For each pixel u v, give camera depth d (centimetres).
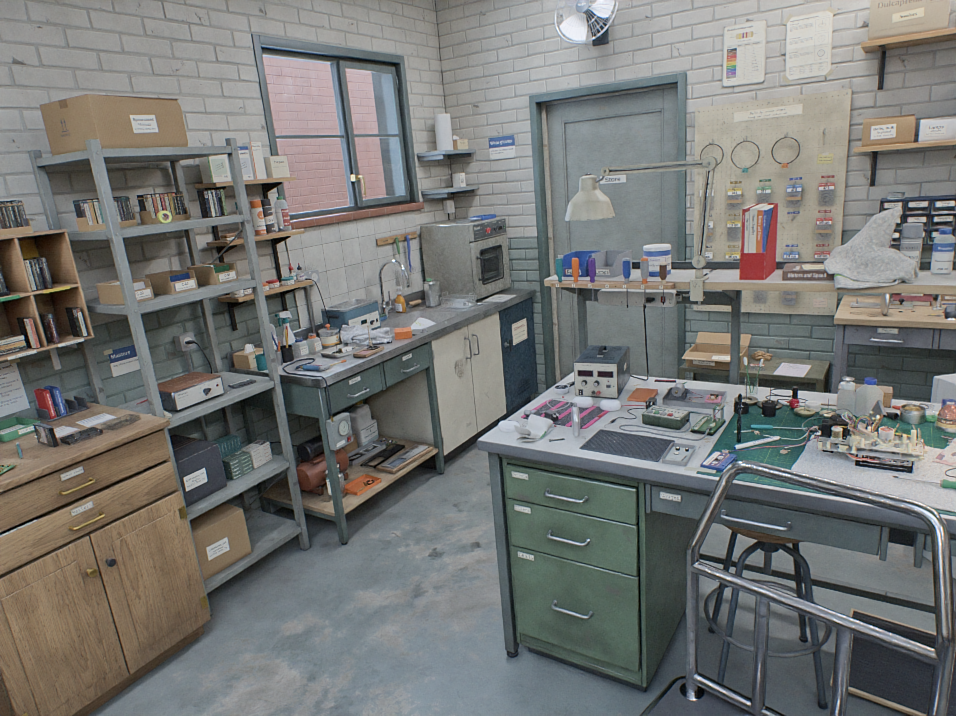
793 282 198.6
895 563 268.7
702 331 406.0
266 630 262.1
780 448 185.9
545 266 450.1
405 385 383.2
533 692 219.5
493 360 421.5
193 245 296.6
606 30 382.8
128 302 234.1
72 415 249.0
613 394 234.5
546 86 413.8
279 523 317.9
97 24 259.9
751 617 245.3
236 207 310.6
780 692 210.7
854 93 331.1
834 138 338.5
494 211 458.4
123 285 232.7
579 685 220.7
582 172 427.2
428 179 446.5
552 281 240.2
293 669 239.7
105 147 227.8
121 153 227.7
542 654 234.8
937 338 296.3
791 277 201.2
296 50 345.5
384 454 373.2
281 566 305.4
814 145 344.0
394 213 415.8
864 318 307.2
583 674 225.3
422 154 430.7
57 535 208.6
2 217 222.2
